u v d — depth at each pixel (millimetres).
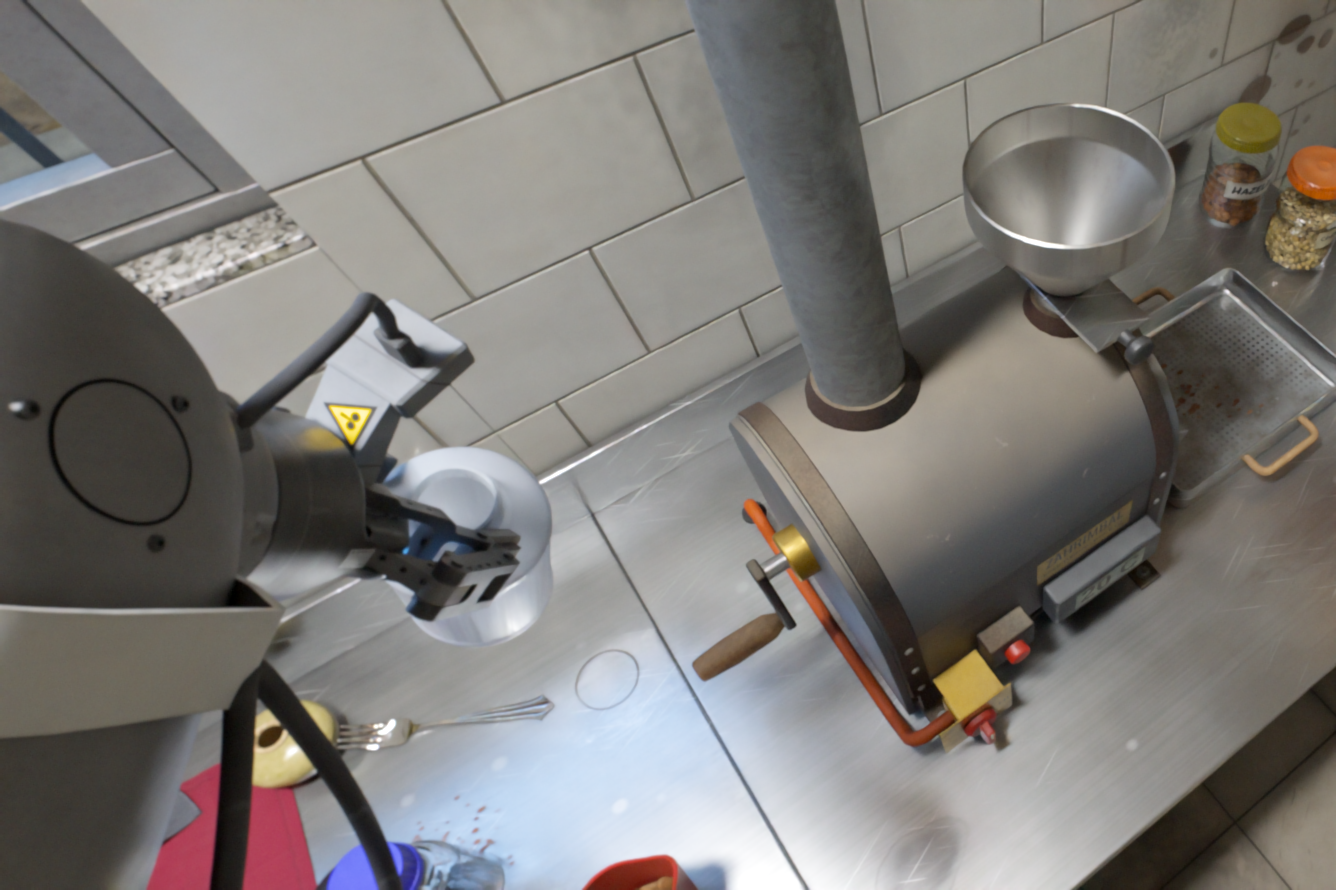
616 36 664
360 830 251
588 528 986
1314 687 1806
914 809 841
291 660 868
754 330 974
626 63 682
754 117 448
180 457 193
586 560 965
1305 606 958
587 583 951
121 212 595
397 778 843
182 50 517
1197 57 1126
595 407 906
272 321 652
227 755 197
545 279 769
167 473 188
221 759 198
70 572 166
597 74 674
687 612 937
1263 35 1182
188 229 620
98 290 188
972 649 834
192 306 613
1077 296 705
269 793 832
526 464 902
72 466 169
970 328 736
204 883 792
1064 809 844
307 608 837
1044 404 715
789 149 464
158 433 188
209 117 546
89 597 169
